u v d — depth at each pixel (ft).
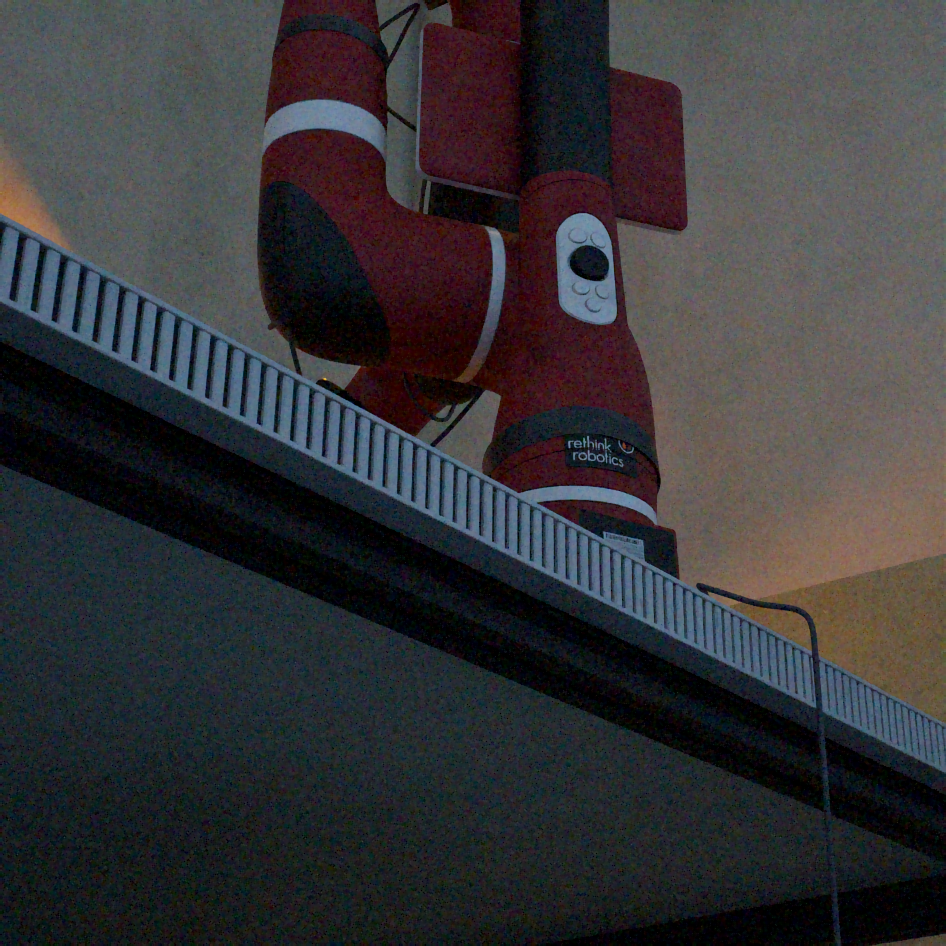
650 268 11.350
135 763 5.142
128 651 4.396
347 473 3.449
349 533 3.671
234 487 3.389
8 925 6.753
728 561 10.195
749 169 11.266
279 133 5.379
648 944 7.050
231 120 11.262
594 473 4.798
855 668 9.532
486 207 5.910
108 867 6.092
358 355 5.226
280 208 5.234
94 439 3.143
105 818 5.600
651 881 6.463
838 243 10.694
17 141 9.688
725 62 11.729
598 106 5.510
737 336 10.795
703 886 6.547
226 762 5.158
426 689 4.687
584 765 5.277
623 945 7.076
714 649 4.384
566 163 5.360
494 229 5.434
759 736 4.685
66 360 3.047
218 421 3.248
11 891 6.327
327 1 5.586
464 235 5.323
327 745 5.054
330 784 5.365
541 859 6.163
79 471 3.226
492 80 5.606
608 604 4.044
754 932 6.840
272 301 5.179
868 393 10.172
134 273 10.154
